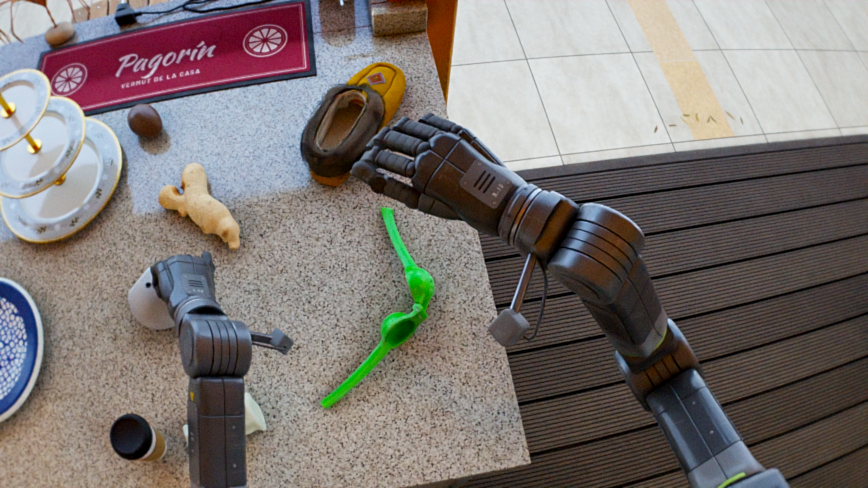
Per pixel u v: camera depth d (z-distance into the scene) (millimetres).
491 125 2284
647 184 2211
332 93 1059
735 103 2405
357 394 936
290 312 985
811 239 2153
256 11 1250
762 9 2688
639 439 1827
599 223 551
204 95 1158
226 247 1027
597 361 1930
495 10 2540
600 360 1932
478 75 2381
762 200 2211
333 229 1048
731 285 2057
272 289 1000
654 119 2338
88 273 994
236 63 1188
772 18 2667
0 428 867
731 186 2229
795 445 1819
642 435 1833
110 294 981
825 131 2384
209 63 1187
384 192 603
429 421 923
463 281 1019
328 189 1080
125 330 957
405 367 957
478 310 1000
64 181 1055
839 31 2689
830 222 2191
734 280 2067
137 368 932
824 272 2094
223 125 1129
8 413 853
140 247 1019
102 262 1004
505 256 2071
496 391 946
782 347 1966
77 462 859
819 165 2303
